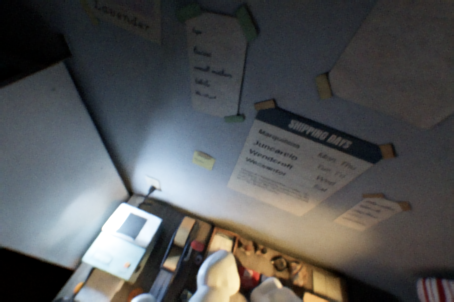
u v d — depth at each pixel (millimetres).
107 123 666
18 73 433
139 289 776
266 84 387
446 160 384
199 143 588
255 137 497
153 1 340
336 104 372
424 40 268
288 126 441
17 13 452
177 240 801
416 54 282
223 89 424
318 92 367
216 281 488
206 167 668
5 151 419
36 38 489
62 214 636
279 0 287
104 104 596
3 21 482
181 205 1000
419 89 311
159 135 622
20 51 542
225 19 326
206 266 514
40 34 475
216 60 382
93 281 734
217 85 422
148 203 1007
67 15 415
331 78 340
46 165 521
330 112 388
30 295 1323
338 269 961
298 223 753
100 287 726
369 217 587
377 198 518
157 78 461
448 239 550
